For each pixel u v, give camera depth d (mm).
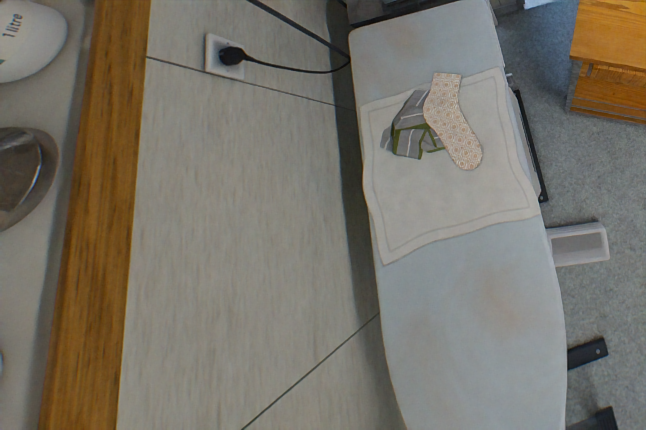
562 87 1833
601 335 1490
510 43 1912
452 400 713
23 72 345
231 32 753
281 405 632
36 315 291
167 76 595
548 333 749
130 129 346
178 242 542
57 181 324
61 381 259
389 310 763
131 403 441
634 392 1429
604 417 1283
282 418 628
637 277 1558
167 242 527
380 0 1014
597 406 1415
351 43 960
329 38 1133
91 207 302
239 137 701
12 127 327
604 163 1712
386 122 891
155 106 564
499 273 785
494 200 832
